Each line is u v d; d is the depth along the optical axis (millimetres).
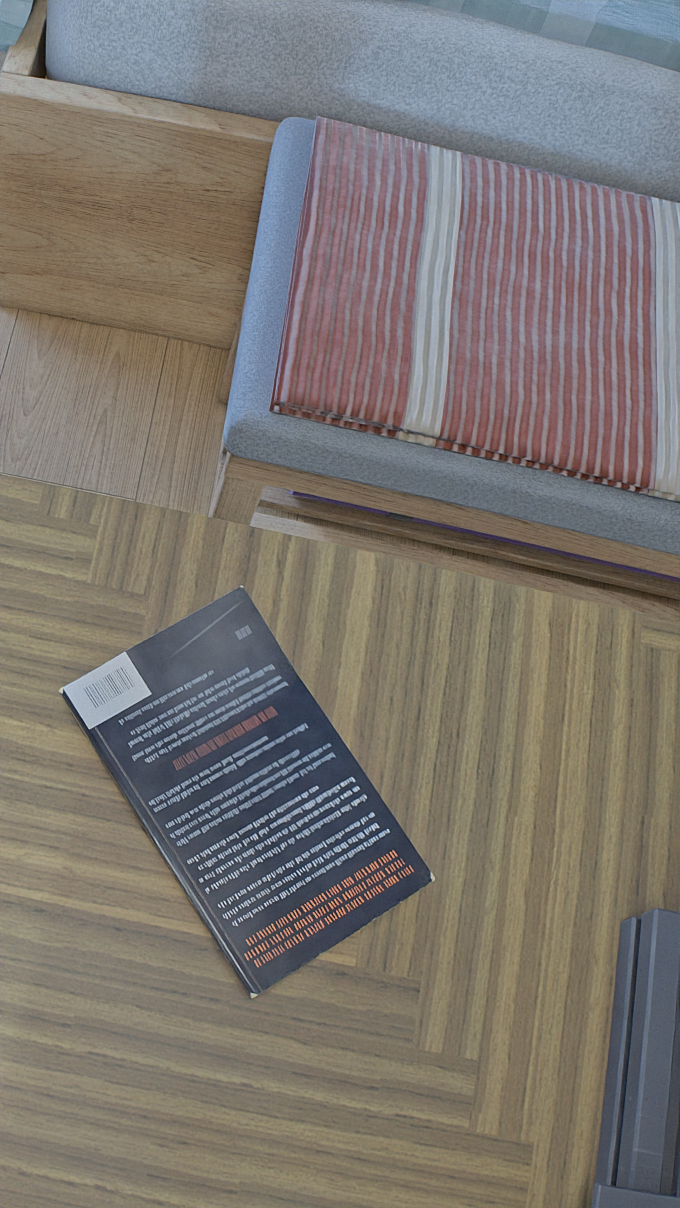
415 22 1119
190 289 1502
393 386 1035
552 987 618
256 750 639
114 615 685
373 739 662
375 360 1041
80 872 639
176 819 626
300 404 1031
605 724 665
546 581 1335
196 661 654
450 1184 586
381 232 1087
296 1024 613
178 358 1595
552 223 1104
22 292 1581
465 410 1031
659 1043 569
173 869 619
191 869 618
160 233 1421
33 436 1555
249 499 1184
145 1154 592
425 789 653
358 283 1065
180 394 1577
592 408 1033
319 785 633
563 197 1118
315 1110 599
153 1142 594
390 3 1117
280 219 1121
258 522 1356
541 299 1076
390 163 1115
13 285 1572
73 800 651
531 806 650
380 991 618
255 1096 601
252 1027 613
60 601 688
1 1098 601
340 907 612
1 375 1585
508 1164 589
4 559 696
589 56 1106
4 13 1255
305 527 1355
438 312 1068
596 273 1087
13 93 1268
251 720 644
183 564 696
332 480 1115
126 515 706
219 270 1457
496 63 1130
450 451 1039
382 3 1118
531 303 1074
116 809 650
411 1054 608
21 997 618
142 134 1282
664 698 671
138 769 635
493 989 618
